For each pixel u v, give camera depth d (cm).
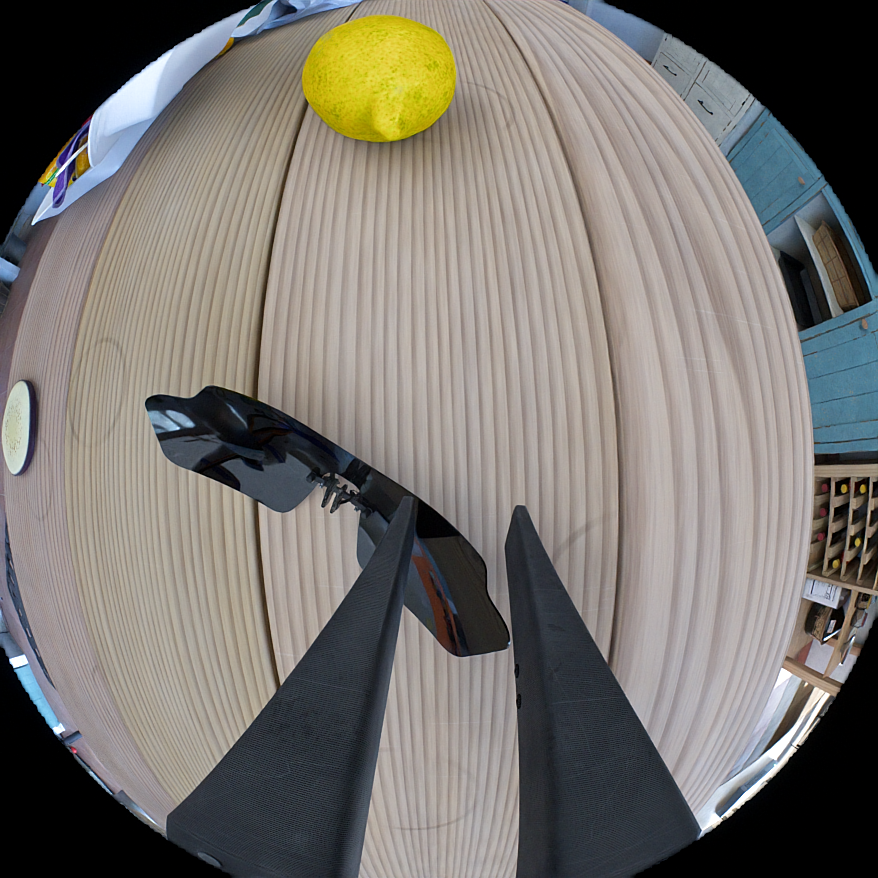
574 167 13.7
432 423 13.0
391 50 7.6
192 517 13.0
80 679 12.7
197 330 13.5
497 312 13.2
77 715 12.5
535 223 13.4
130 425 13.4
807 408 12.6
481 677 12.4
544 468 12.8
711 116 75.0
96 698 12.6
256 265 13.6
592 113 13.8
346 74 8.4
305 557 12.9
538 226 13.4
